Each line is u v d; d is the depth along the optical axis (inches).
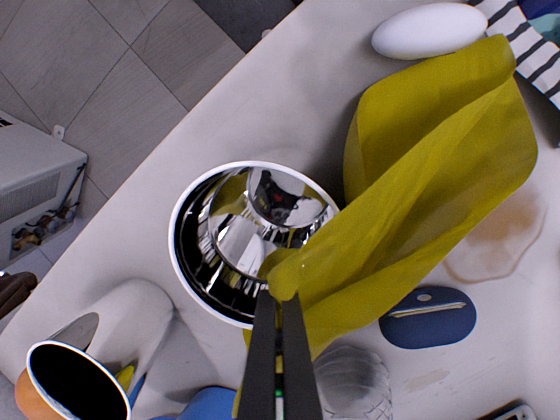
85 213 53.40
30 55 46.46
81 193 52.36
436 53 6.71
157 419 12.68
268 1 39.43
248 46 41.49
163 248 11.06
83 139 49.39
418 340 8.52
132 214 10.85
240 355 11.96
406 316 8.82
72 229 54.85
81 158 47.95
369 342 10.99
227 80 9.11
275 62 8.78
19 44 46.14
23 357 14.33
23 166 39.60
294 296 3.85
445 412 11.51
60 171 44.32
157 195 10.50
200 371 12.53
